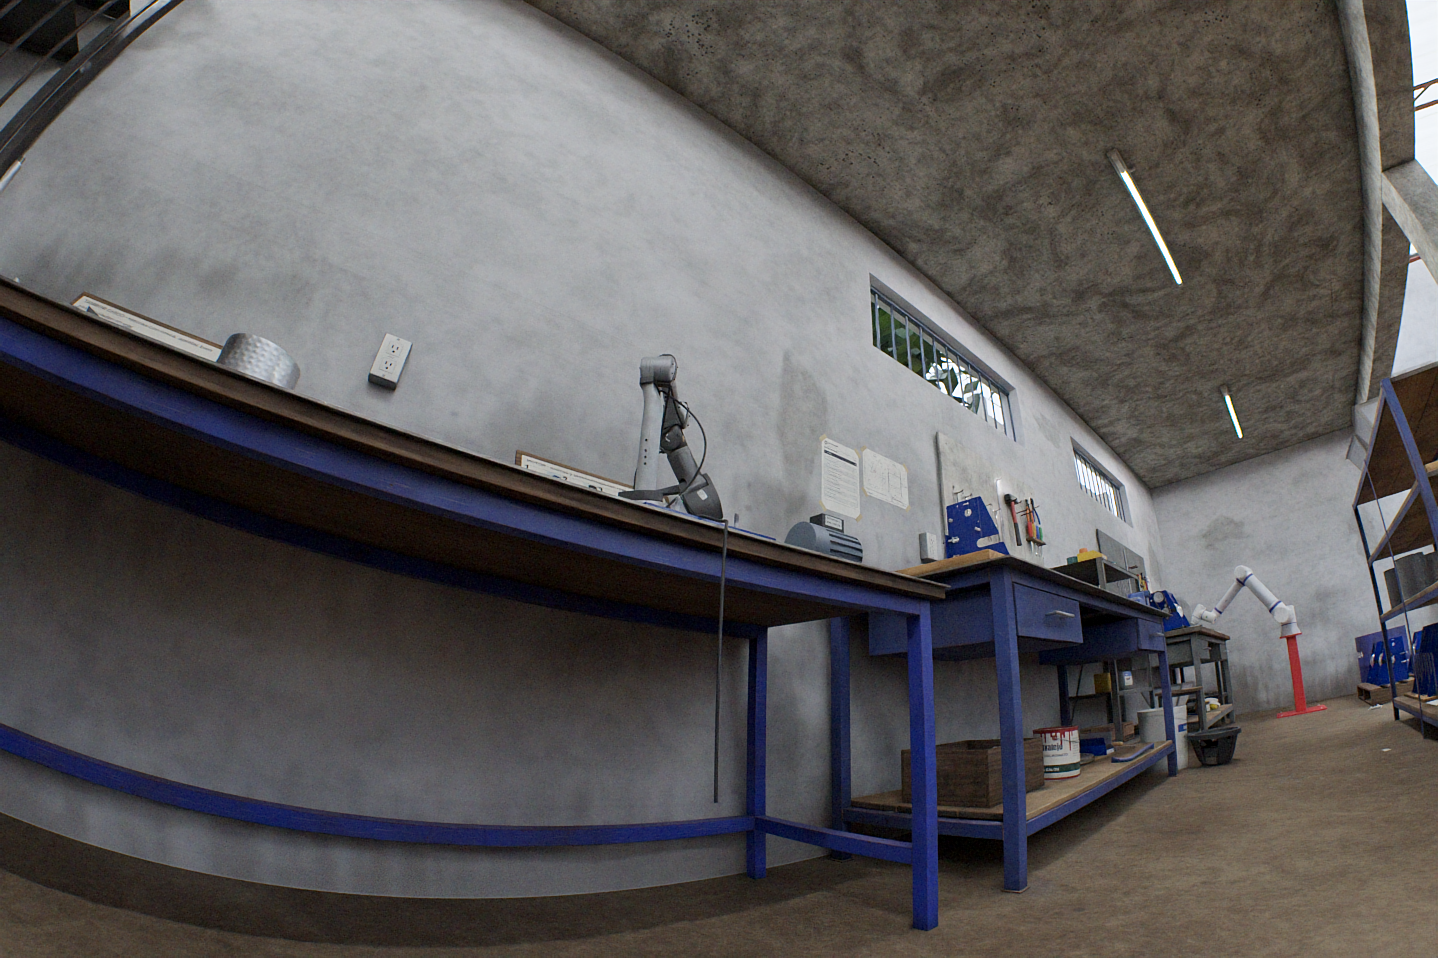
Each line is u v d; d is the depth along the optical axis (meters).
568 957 0.703
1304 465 5.291
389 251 1.116
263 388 0.420
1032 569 1.534
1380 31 1.215
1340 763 1.649
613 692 1.295
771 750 1.580
